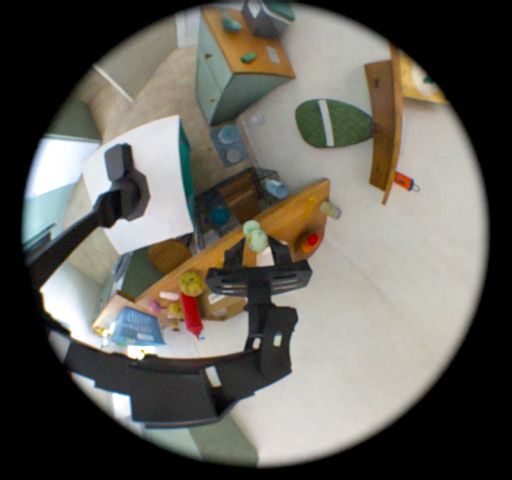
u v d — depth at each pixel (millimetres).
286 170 742
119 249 252
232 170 1047
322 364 229
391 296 250
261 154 867
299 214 480
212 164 917
